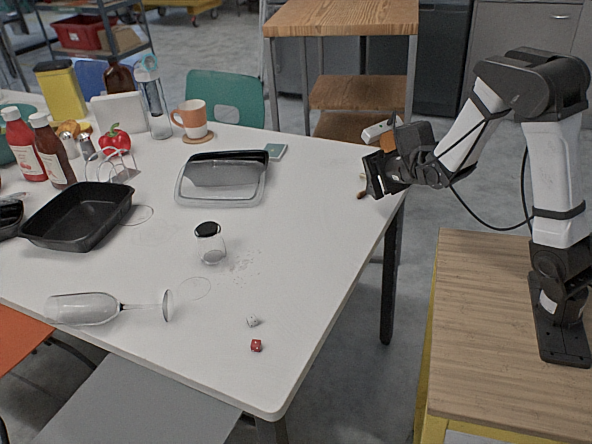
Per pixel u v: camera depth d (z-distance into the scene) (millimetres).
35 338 1239
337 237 1024
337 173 1244
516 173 2552
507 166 2616
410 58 1517
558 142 645
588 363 698
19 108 1520
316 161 1305
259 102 1747
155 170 1329
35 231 1086
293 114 3405
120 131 1407
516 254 917
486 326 780
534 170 693
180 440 991
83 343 1797
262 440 854
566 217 676
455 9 2762
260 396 721
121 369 1141
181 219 1123
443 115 3171
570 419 641
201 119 1422
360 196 1127
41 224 1105
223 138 1466
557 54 664
